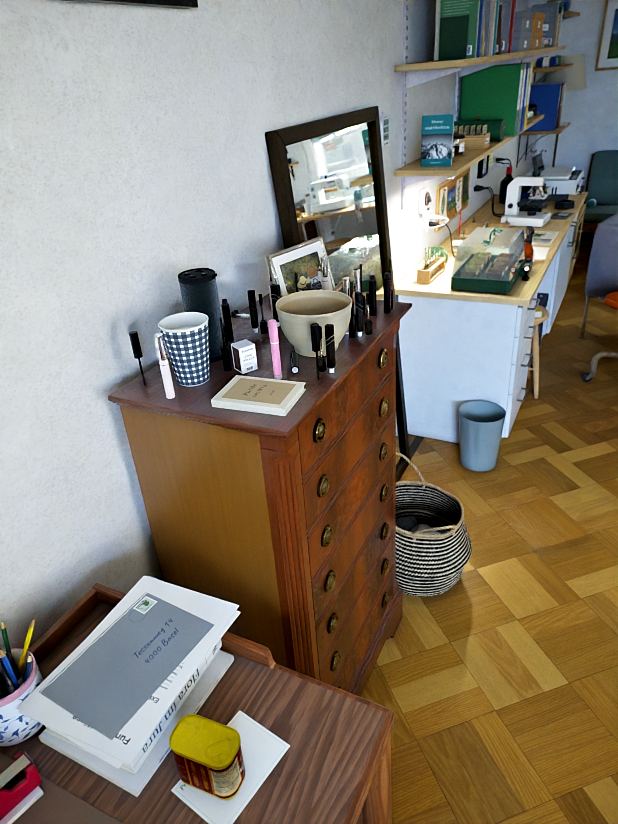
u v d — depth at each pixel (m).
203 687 1.029
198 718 0.906
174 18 1.280
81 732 0.896
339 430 1.307
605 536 2.368
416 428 3.067
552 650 1.939
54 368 1.146
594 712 1.756
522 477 2.725
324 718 0.979
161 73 1.270
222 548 1.305
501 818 1.534
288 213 1.720
